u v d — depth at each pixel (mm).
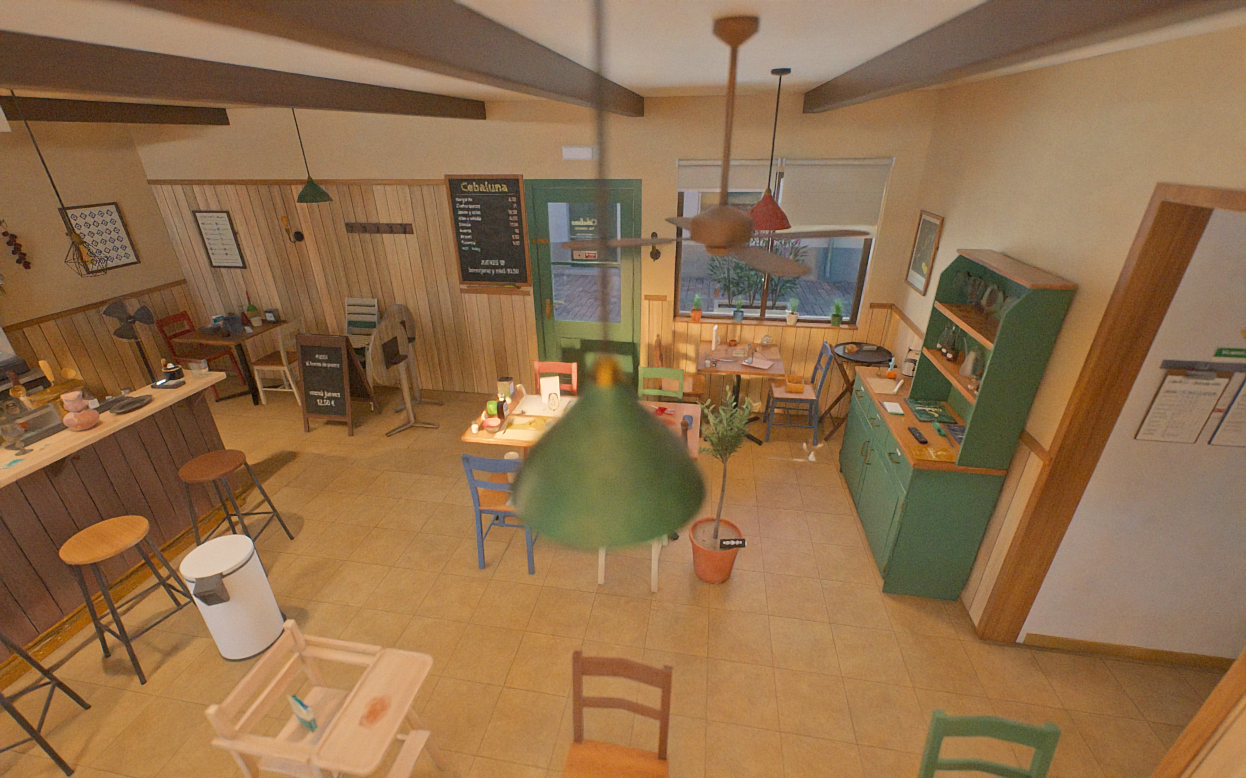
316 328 5736
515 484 729
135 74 1797
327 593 3215
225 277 5658
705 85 3350
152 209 5380
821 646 2838
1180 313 2038
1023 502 2581
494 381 5631
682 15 1414
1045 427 2453
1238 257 1928
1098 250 2192
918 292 3990
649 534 647
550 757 2346
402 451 4674
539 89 1817
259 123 4873
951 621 2972
